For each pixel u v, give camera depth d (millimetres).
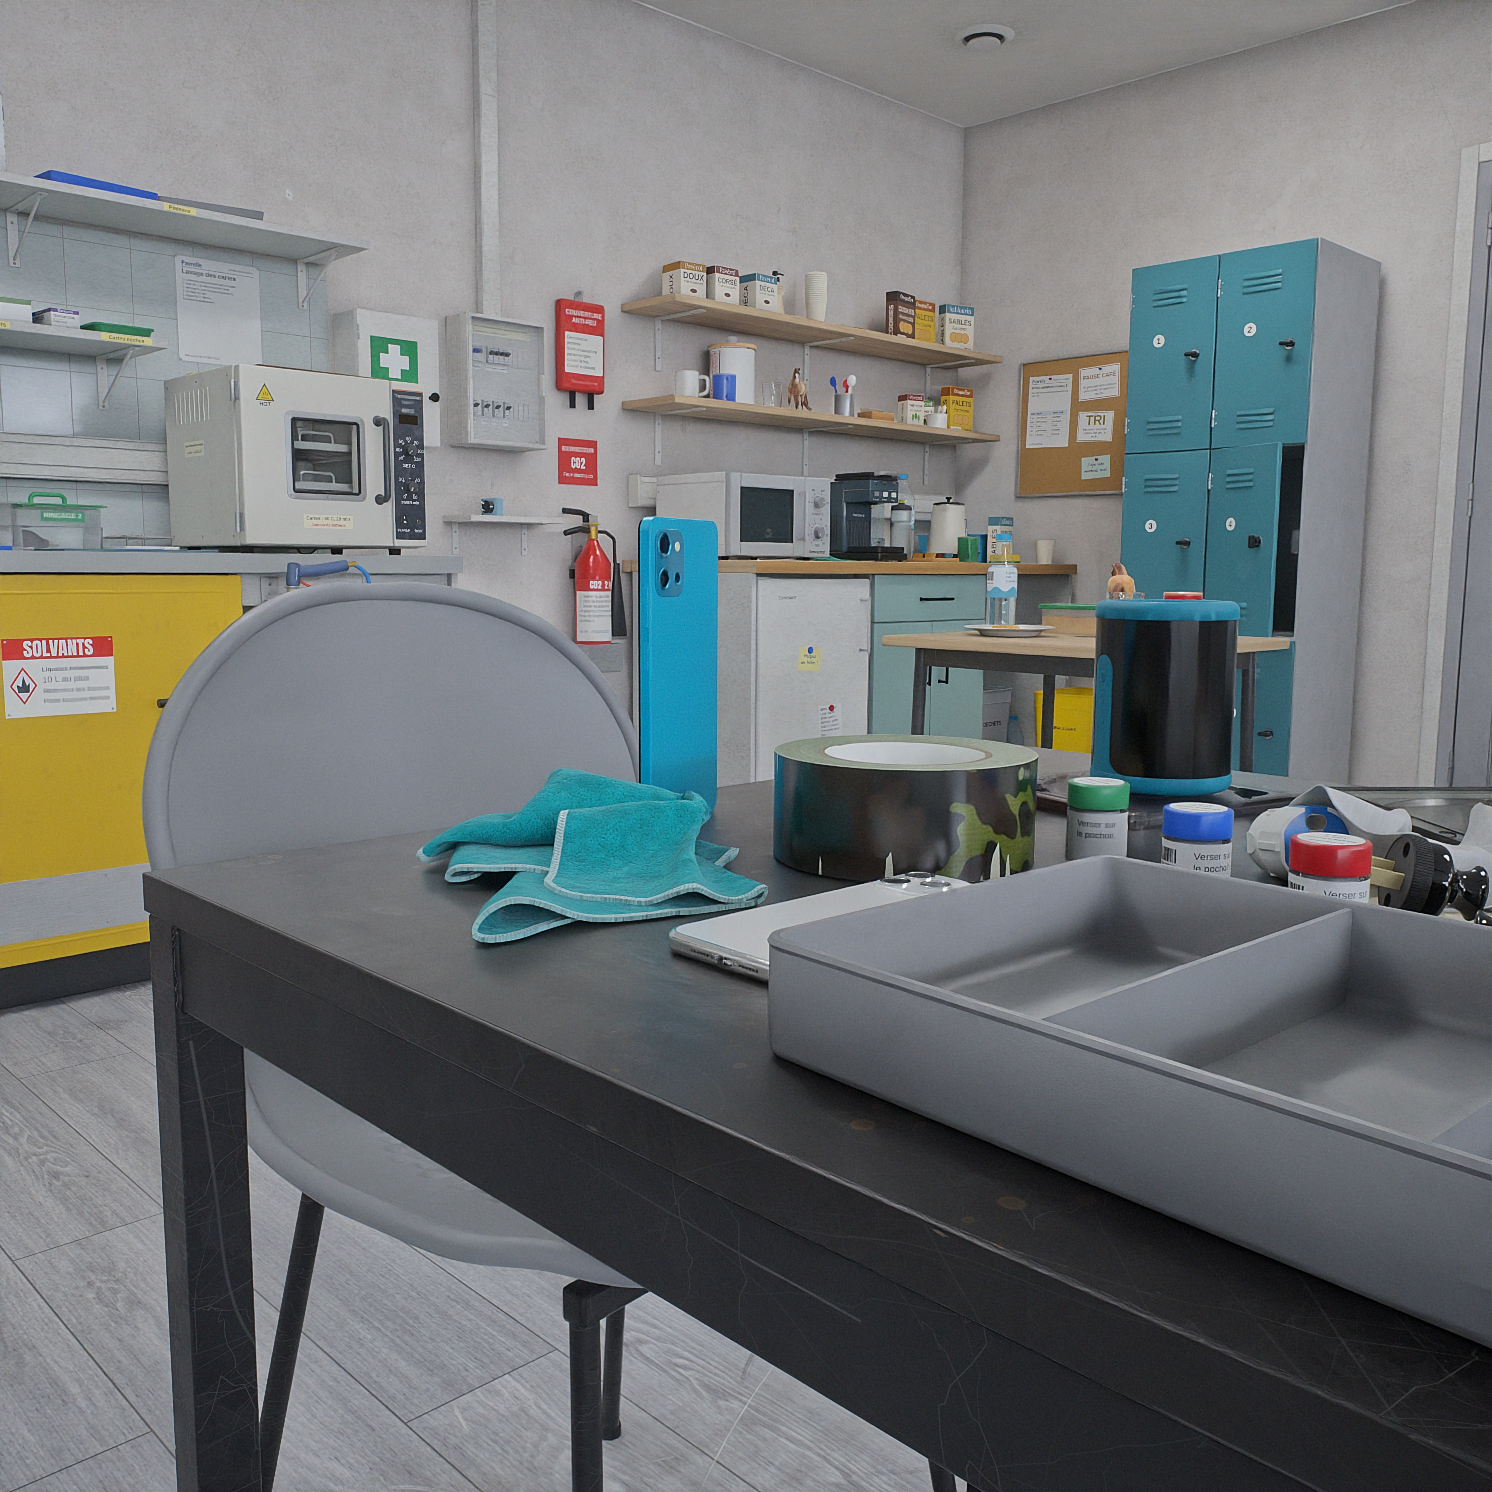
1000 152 5216
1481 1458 210
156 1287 1638
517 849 602
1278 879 603
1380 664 4349
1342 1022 403
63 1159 1988
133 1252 1721
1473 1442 214
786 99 4641
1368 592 4358
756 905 550
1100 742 787
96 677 2639
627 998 430
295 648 1067
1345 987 421
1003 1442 280
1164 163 4738
